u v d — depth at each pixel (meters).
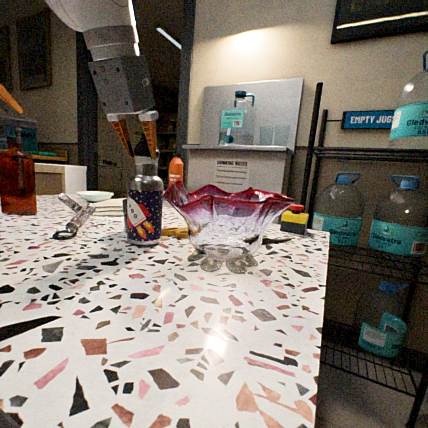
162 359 0.200
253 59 1.308
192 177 1.411
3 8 2.307
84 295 0.288
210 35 1.398
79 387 0.168
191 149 1.390
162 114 5.367
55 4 0.340
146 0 2.378
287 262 0.459
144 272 0.367
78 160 2.067
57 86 2.084
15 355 0.191
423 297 1.107
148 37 3.059
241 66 1.342
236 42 1.336
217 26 1.372
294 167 1.290
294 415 0.160
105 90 0.391
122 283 0.327
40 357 0.191
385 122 1.063
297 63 1.213
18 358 0.188
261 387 0.180
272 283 0.363
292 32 1.204
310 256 0.505
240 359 0.207
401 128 0.859
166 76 4.324
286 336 0.242
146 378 0.180
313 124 0.872
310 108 1.215
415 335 1.141
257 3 1.259
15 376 0.172
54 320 0.238
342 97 1.146
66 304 0.267
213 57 1.409
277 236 0.657
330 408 0.928
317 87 0.850
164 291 0.314
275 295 0.326
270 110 1.290
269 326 0.257
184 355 0.207
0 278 0.312
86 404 0.156
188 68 1.478
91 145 2.058
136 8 2.509
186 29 1.449
